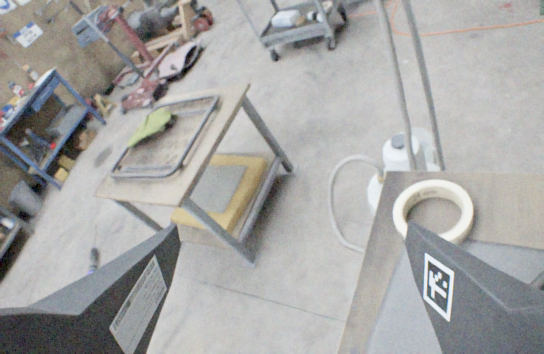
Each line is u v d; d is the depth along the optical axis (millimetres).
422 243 109
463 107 1689
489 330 75
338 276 1460
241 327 1524
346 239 1549
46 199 3468
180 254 1988
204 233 1778
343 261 1491
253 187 1781
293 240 1680
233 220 1689
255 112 1668
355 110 2045
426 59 2031
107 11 3432
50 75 3206
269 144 1813
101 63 4272
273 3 2873
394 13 2501
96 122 4057
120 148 3253
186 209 1361
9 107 3269
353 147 1871
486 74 1743
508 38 1819
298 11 2789
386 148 1181
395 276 439
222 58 3415
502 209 424
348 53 2444
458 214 451
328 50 2592
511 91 1600
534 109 1474
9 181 3365
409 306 409
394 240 471
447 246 102
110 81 4408
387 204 510
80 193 3100
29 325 56
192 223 1795
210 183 1912
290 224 1749
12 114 3032
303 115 2249
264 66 2905
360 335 417
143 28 4411
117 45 4440
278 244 1707
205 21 4037
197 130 1445
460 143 1575
